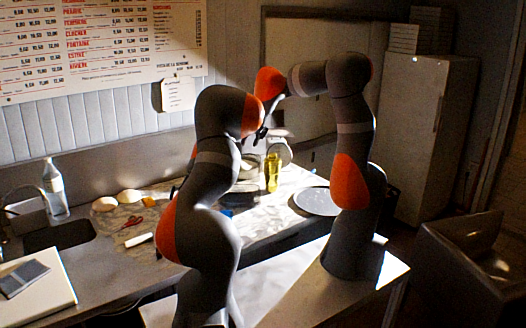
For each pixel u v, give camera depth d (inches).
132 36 65.71
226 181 39.02
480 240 75.91
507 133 112.29
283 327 43.63
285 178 81.91
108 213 66.41
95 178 69.34
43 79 58.37
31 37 54.75
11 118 57.37
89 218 64.53
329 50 100.60
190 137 80.02
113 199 69.30
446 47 114.19
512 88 105.50
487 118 115.58
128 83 68.48
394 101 114.95
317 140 108.06
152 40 68.42
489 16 105.93
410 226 125.31
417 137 110.90
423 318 84.84
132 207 68.79
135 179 75.02
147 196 73.08
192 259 35.30
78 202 68.63
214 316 38.01
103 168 69.74
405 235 120.00
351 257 51.32
